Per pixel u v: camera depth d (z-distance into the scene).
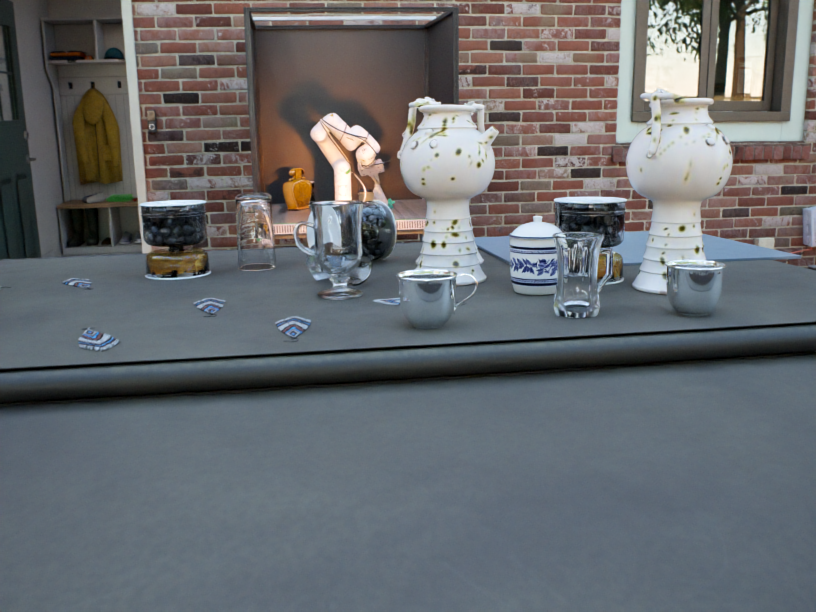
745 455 0.621
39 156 6.702
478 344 0.793
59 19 6.815
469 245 1.292
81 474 0.601
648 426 0.676
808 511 0.538
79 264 1.607
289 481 0.590
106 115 7.259
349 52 4.473
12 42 5.347
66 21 6.937
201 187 4.679
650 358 0.807
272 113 4.494
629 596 0.453
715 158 1.111
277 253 1.704
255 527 0.528
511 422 0.688
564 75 4.843
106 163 7.400
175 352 0.904
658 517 0.535
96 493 0.573
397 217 3.960
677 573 0.473
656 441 0.648
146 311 1.122
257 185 3.762
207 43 4.490
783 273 1.323
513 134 4.884
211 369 0.743
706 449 0.632
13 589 0.461
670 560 0.486
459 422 0.689
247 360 0.753
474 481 0.587
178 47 4.472
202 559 0.493
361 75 4.512
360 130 3.830
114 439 0.661
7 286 1.354
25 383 0.718
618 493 0.567
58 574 0.476
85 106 7.204
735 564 0.481
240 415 0.708
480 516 0.540
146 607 0.447
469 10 4.663
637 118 4.990
